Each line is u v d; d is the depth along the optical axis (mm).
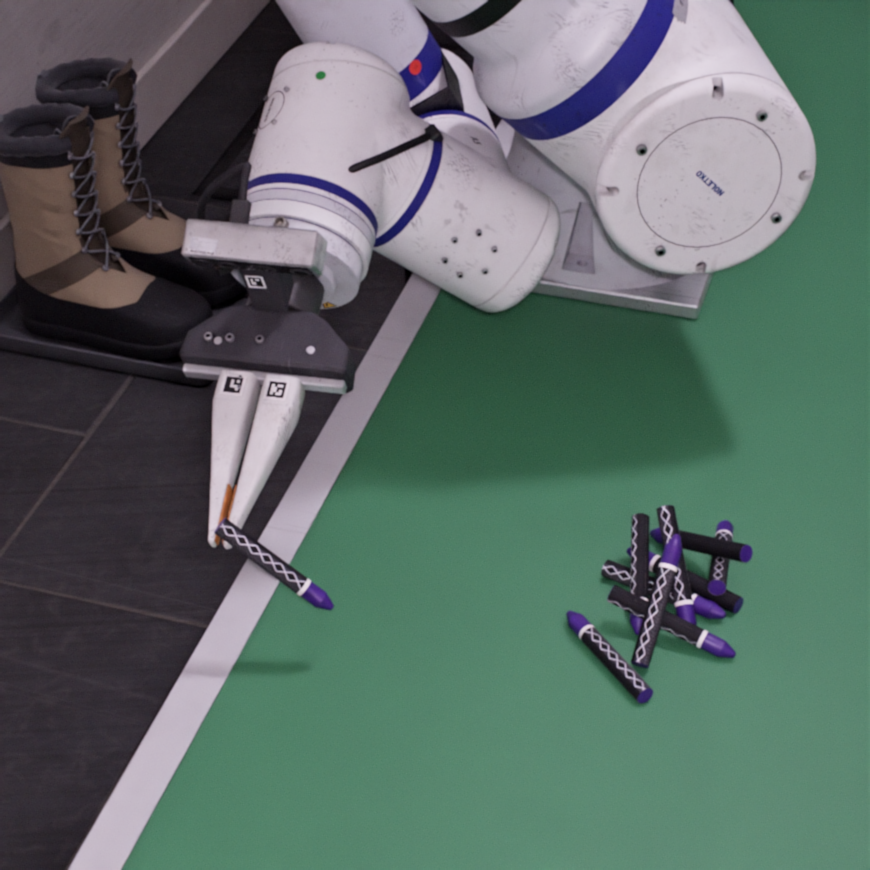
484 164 1491
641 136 1395
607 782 1268
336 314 2999
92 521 2626
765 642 1368
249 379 1370
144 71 3351
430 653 1361
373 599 1404
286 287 1369
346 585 1415
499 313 1682
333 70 1433
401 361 1630
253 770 1278
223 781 1271
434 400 1586
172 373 2848
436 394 1593
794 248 1759
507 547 1447
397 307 1695
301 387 1371
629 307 1684
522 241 1493
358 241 1401
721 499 1488
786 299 1696
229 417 1359
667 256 1458
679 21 1387
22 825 2217
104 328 2881
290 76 1443
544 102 1384
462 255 1482
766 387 1598
